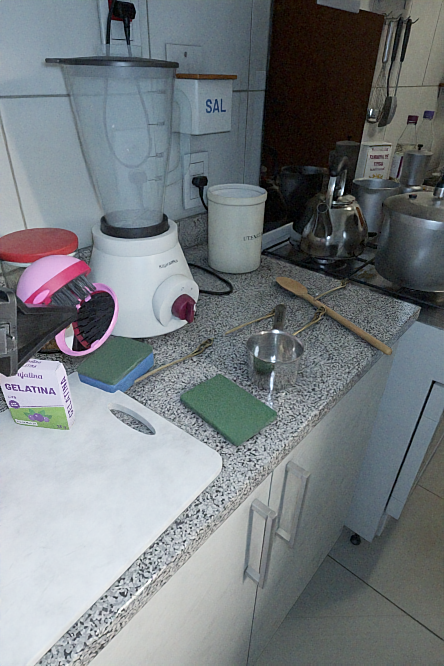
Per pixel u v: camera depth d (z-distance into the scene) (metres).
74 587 0.341
